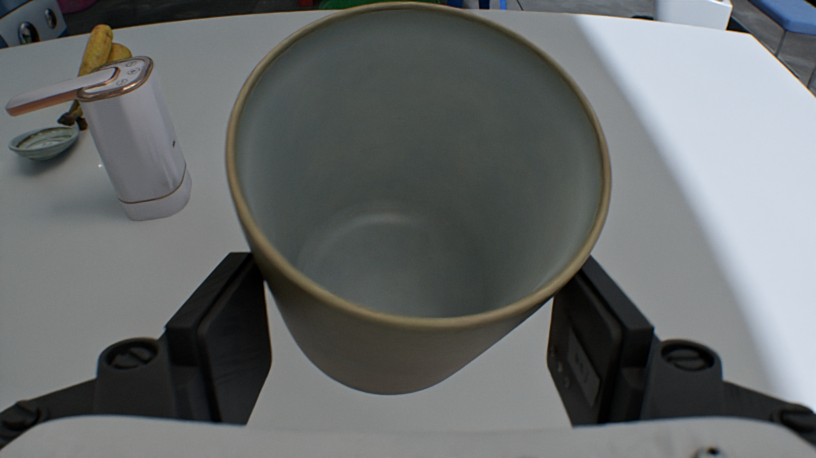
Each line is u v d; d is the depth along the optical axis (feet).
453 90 0.472
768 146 1.863
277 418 1.105
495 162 0.513
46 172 1.793
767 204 1.602
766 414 0.221
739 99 2.137
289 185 0.497
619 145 1.844
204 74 2.304
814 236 1.481
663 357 0.265
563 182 0.409
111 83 1.310
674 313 1.290
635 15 9.742
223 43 2.556
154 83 1.396
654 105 2.062
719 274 1.382
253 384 0.361
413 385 0.489
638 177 1.708
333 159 0.543
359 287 0.620
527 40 0.393
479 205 0.578
